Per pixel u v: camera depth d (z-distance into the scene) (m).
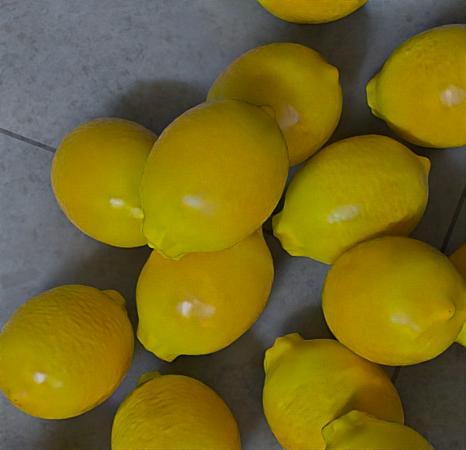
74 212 0.525
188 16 0.589
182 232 0.474
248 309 0.516
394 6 0.590
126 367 0.520
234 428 0.505
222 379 0.554
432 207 0.570
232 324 0.515
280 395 0.508
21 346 0.493
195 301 0.506
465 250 0.522
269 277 0.523
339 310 0.498
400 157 0.518
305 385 0.501
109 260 0.565
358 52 0.585
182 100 0.581
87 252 0.566
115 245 0.534
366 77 0.583
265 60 0.518
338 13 0.552
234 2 0.590
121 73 0.583
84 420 0.551
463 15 0.589
